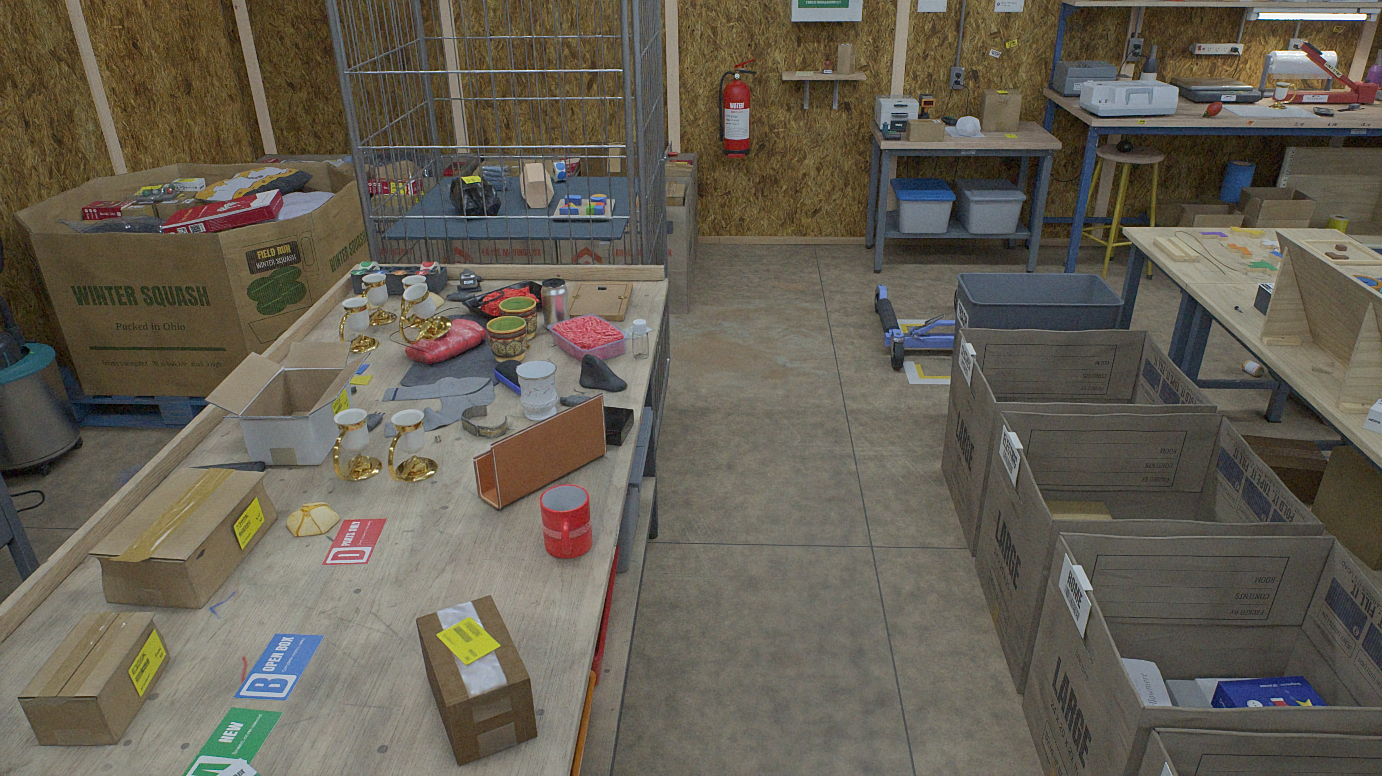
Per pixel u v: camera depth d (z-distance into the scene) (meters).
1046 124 5.019
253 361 1.889
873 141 5.109
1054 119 5.102
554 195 3.060
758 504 3.143
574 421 1.714
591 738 1.974
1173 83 4.810
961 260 5.208
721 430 3.581
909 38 4.947
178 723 1.227
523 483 1.668
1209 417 2.558
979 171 5.254
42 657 1.337
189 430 1.838
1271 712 1.630
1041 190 4.785
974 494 2.847
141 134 4.382
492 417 1.951
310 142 5.364
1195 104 4.563
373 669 1.313
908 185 5.030
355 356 2.221
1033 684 2.248
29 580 1.430
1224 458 2.540
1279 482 2.273
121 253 3.319
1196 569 2.112
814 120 5.170
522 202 2.994
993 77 5.016
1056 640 2.093
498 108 5.224
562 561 1.524
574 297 2.481
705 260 5.256
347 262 3.787
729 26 4.964
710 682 2.432
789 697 2.382
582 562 1.521
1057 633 2.087
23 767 1.163
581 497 1.554
